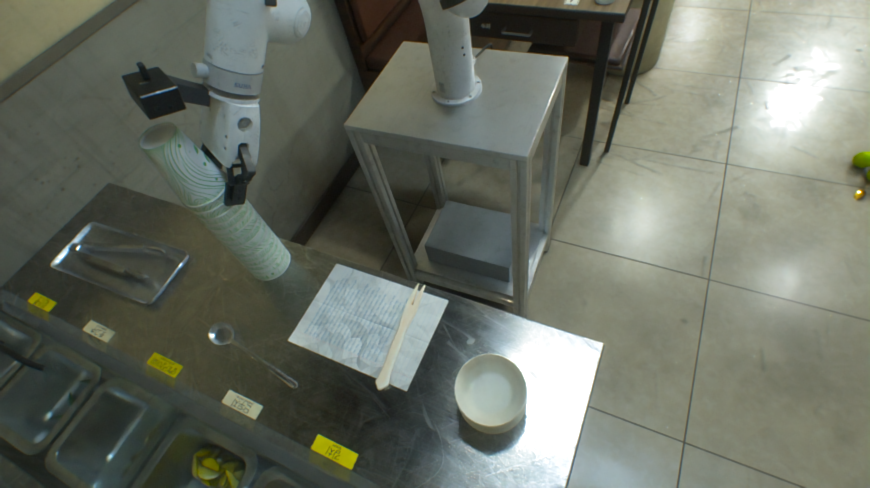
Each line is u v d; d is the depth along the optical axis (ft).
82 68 3.456
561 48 5.745
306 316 2.613
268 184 5.586
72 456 2.443
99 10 3.465
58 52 3.281
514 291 4.764
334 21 5.890
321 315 2.601
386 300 2.590
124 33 3.657
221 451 2.429
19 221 3.349
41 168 3.386
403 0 6.920
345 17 5.923
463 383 2.060
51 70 3.283
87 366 2.642
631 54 5.302
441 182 5.568
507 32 5.137
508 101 3.409
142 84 1.790
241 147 2.085
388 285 2.645
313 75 5.801
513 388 2.037
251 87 1.996
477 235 5.155
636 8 5.979
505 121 3.290
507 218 5.225
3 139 3.138
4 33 3.004
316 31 5.639
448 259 5.236
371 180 4.083
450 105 3.460
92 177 3.726
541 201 4.997
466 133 3.283
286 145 5.692
